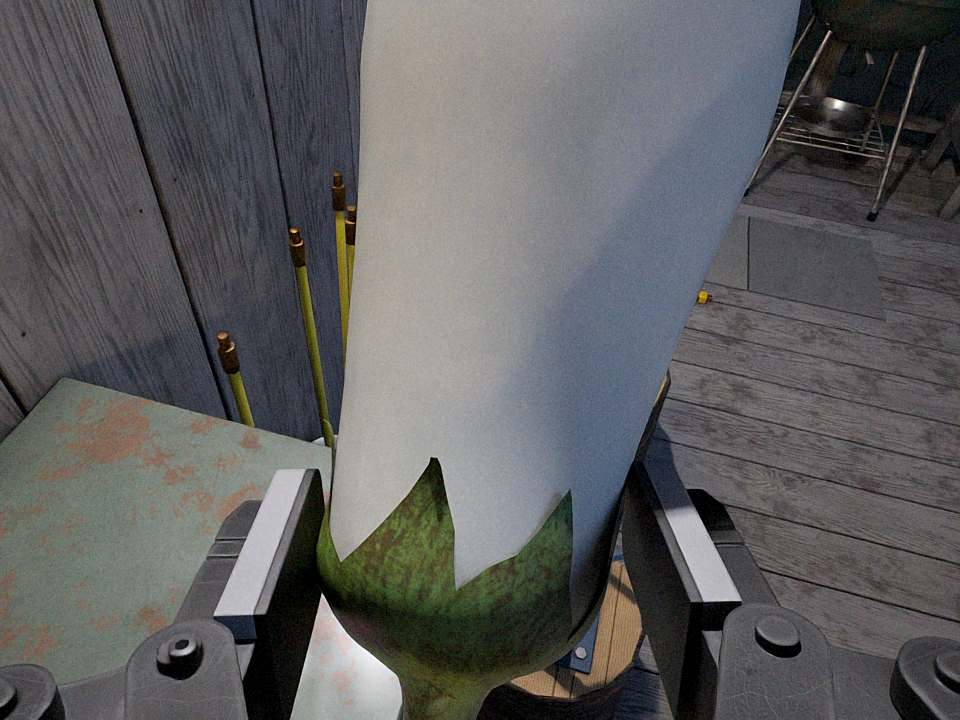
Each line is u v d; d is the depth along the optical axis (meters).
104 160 0.567
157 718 0.075
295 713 0.410
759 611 0.089
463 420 0.103
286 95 0.828
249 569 0.098
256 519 0.109
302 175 0.917
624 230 0.102
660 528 0.106
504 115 0.099
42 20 0.480
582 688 1.083
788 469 1.688
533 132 0.098
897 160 2.728
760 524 1.579
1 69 0.458
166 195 0.653
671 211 0.104
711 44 0.100
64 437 0.531
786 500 1.627
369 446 0.110
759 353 1.953
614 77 0.097
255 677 0.091
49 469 0.511
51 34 0.489
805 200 2.496
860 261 2.261
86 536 0.478
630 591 1.196
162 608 0.447
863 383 1.899
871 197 2.535
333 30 0.907
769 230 2.348
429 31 0.103
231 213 0.771
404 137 0.107
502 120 0.099
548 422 0.104
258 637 0.092
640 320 0.108
